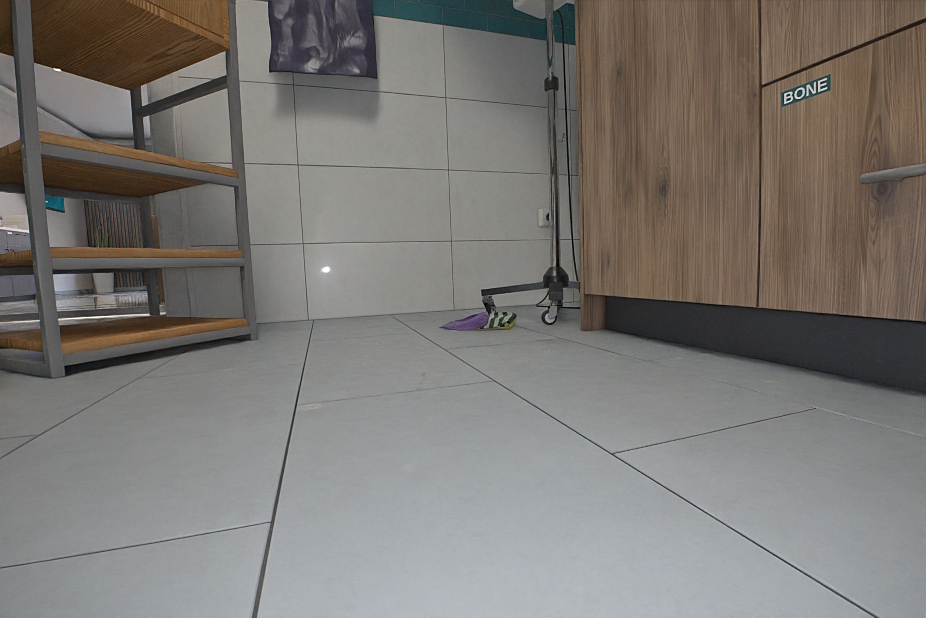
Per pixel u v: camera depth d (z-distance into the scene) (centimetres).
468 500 33.7
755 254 68.6
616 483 35.4
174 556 27.5
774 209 65.0
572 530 29.3
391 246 177.4
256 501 34.4
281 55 149.1
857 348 61.3
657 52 85.0
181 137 150.4
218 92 152.6
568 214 202.8
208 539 29.4
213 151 153.7
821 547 26.0
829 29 55.4
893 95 49.5
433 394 63.0
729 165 71.9
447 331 126.0
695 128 77.9
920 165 44.6
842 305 56.9
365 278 175.0
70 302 411.6
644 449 41.7
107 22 96.8
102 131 704.7
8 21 92.5
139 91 134.7
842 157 55.5
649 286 92.3
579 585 24.1
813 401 52.9
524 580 24.7
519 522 30.5
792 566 24.7
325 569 26.1
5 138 557.8
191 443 46.9
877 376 59.0
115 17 95.1
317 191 166.4
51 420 55.5
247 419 54.4
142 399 64.7
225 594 24.1
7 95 509.9
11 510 33.1
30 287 531.0
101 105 599.2
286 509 33.1
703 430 45.6
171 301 152.4
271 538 29.5
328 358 92.2
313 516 32.1
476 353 92.1
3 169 94.1
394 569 26.0
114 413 58.1
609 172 102.4
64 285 682.5
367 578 25.3
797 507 30.5
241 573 25.9
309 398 63.0
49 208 642.6
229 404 61.1
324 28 153.2
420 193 179.5
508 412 54.0
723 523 29.4
